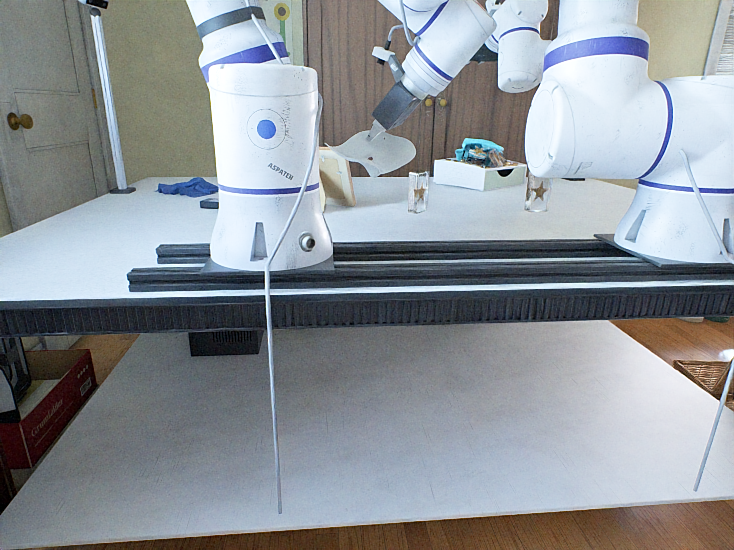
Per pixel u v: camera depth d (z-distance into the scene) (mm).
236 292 722
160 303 685
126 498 1011
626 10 729
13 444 1287
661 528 1243
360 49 1933
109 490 1031
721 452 1175
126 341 2184
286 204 703
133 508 986
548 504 1012
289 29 2424
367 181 1848
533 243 900
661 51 2626
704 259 775
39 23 1920
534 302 739
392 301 714
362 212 1293
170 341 1688
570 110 725
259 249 723
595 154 747
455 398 1379
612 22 722
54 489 1031
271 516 972
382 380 1465
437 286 759
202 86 2478
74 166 2175
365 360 1580
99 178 2405
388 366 1545
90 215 1210
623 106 724
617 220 1244
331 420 1274
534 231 1117
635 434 1236
